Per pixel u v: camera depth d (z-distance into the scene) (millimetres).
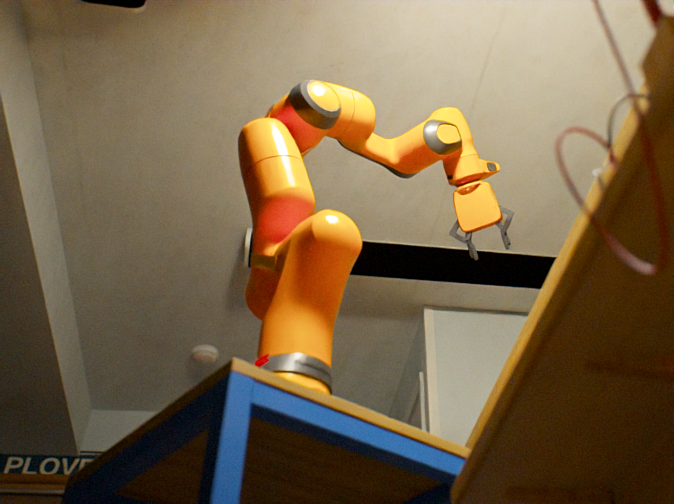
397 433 990
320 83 1489
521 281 3076
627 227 518
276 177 1341
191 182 2671
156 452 921
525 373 629
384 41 2324
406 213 2857
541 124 2600
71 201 2693
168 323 3220
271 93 2430
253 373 881
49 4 2160
